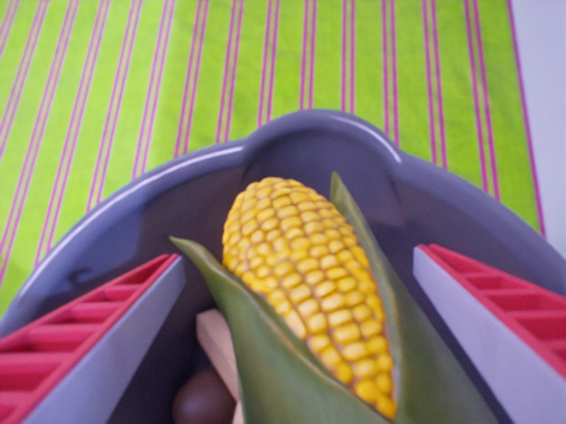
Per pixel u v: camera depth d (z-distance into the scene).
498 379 0.058
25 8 0.623
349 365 0.074
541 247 0.183
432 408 0.071
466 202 0.195
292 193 0.104
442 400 0.072
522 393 0.052
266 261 0.091
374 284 0.086
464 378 0.082
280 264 0.089
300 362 0.075
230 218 0.107
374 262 0.090
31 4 0.624
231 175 0.232
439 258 0.087
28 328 0.064
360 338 0.077
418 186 0.205
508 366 0.055
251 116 0.508
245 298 0.086
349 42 0.524
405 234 0.255
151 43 0.568
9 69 0.587
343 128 0.218
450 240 0.224
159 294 0.083
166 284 0.088
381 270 0.088
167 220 0.249
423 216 0.224
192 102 0.526
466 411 0.074
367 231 0.102
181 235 0.271
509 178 0.439
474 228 0.200
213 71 0.538
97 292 0.078
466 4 0.519
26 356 0.055
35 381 0.055
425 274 0.090
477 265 0.082
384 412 0.068
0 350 0.059
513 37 0.494
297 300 0.083
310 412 0.072
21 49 0.597
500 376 0.058
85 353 0.056
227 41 0.551
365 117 0.486
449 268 0.080
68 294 0.226
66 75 0.569
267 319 0.081
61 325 0.064
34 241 0.492
